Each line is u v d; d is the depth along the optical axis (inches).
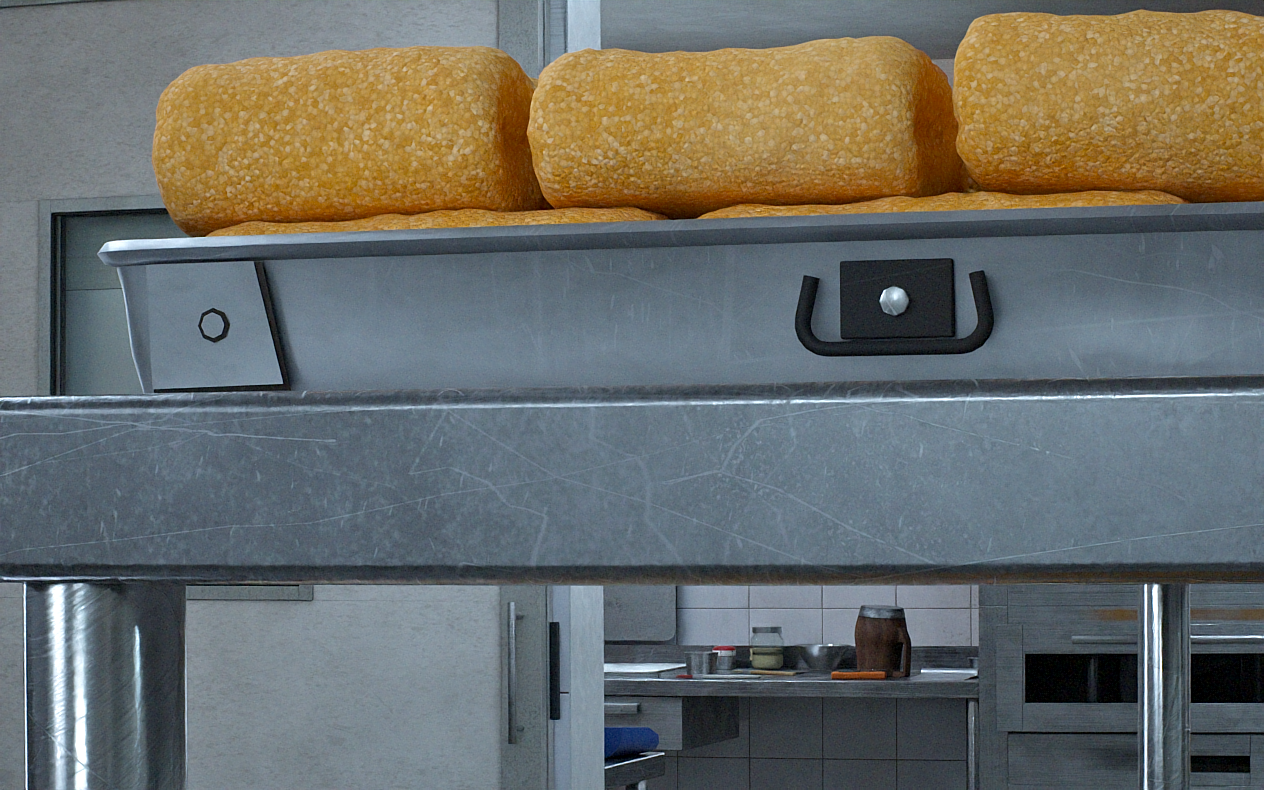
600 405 23.15
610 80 26.08
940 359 24.66
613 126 25.94
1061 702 328.11
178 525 24.08
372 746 186.08
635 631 346.94
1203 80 24.62
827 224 24.65
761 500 22.78
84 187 192.75
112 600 24.50
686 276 25.19
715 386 22.99
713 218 25.02
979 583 22.42
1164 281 24.05
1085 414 22.13
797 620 343.65
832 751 342.01
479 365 25.79
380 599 186.25
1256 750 294.75
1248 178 24.75
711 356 25.20
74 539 24.33
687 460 22.95
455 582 23.51
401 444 23.58
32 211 193.72
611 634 347.72
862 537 22.56
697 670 326.71
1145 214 23.90
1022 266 24.37
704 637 346.55
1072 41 25.04
